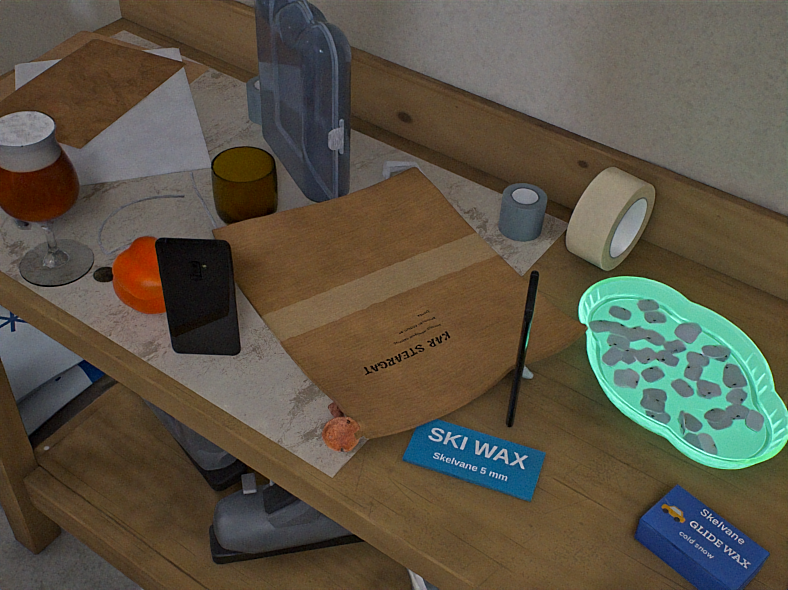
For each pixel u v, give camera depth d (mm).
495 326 1067
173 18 1498
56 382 2033
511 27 1175
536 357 1014
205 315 980
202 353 1019
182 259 929
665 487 921
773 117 1041
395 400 976
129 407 1817
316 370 1000
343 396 962
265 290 1096
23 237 1153
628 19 1078
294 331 1049
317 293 1096
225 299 964
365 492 902
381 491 904
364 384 989
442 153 1319
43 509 1713
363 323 1063
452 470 919
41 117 1011
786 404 1006
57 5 1712
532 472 921
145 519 1637
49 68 1437
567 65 1158
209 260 929
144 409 1815
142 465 1720
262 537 1523
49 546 1839
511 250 1173
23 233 1159
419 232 1185
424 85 1270
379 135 1350
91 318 1057
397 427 942
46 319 1064
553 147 1202
